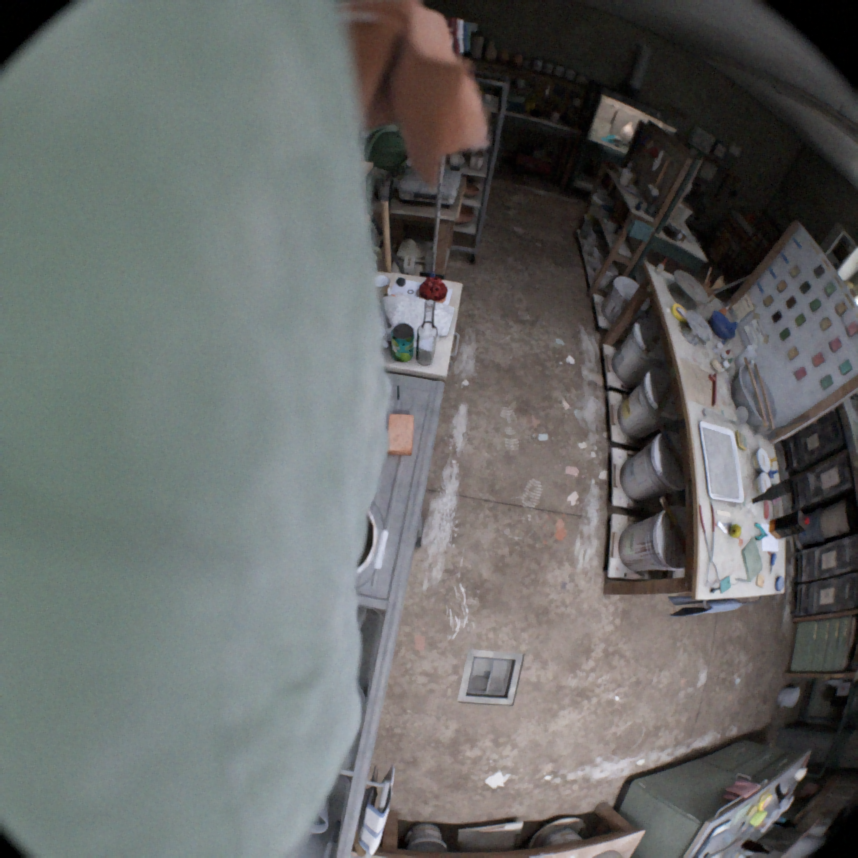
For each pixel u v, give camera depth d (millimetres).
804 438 1722
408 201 1577
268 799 81
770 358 1154
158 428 53
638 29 909
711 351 1314
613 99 1769
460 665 1491
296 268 97
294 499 143
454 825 1094
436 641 1535
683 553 1253
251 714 95
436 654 1510
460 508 1784
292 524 141
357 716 280
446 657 1505
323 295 126
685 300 1405
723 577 911
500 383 2066
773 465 1095
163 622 56
